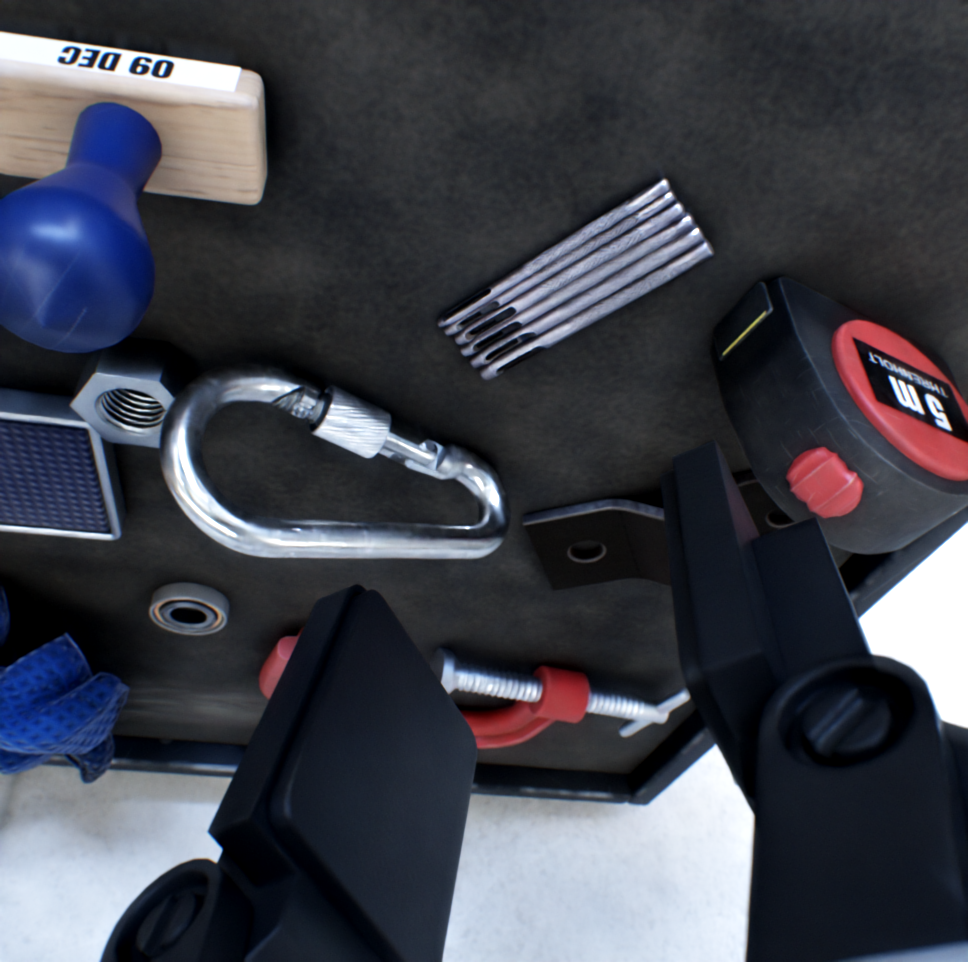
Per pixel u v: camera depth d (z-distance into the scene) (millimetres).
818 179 235
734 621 74
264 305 262
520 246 249
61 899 495
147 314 263
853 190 238
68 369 279
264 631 408
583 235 242
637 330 274
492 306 262
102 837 519
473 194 235
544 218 242
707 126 223
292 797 87
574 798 548
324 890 90
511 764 540
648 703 452
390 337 273
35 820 514
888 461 226
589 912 568
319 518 343
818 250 253
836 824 57
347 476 324
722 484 93
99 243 164
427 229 243
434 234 245
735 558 81
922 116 223
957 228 249
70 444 289
